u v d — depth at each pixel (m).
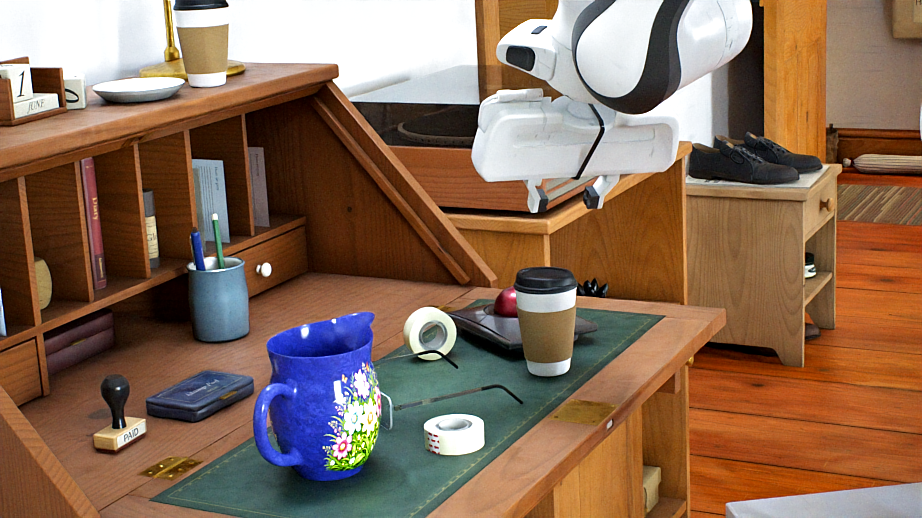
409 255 1.965
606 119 1.430
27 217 1.552
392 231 1.968
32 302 1.567
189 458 1.399
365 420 1.312
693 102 4.129
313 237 2.027
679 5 1.189
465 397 1.522
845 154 6.259
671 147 1.465
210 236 1.907
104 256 1.761
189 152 1.789
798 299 3.821
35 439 1.269
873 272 4.696
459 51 2.853
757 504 1.202
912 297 4.414
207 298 1.732
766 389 3.715
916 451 3.286
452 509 1.258
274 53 2.300
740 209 3.835
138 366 1.676
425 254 1.954
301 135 1.998
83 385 1.622
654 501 2.869
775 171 3.829
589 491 2.433
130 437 1.438
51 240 1.658
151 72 1.889
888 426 3.436
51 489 1.256
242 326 1.756
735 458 3.300
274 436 1.334
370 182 1.966
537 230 2.187
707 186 3.871
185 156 1.785
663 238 2.785
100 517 1.264
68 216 1.638
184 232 1.812
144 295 1.864
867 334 4.098
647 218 2.790
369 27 2.550
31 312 1.571
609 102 1.254
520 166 1.434
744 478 3.190
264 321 1.823
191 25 1.781
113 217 1.741
